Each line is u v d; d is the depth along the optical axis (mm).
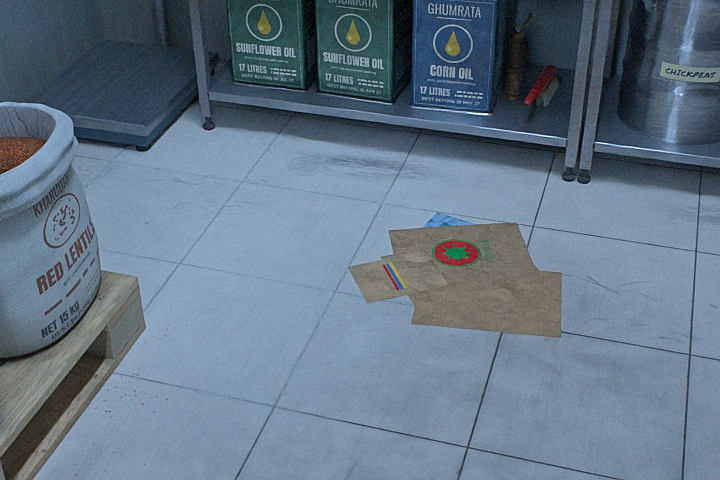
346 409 2061
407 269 2445
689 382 2116
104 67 3178
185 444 1986
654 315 2298
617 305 2330
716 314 2299
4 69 3006
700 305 2326
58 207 1957
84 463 1948
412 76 2812
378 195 2730
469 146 2944
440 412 2051
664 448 1964
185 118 3106
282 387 2117
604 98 2903
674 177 2790
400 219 2633
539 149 2925
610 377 2131
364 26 2773
